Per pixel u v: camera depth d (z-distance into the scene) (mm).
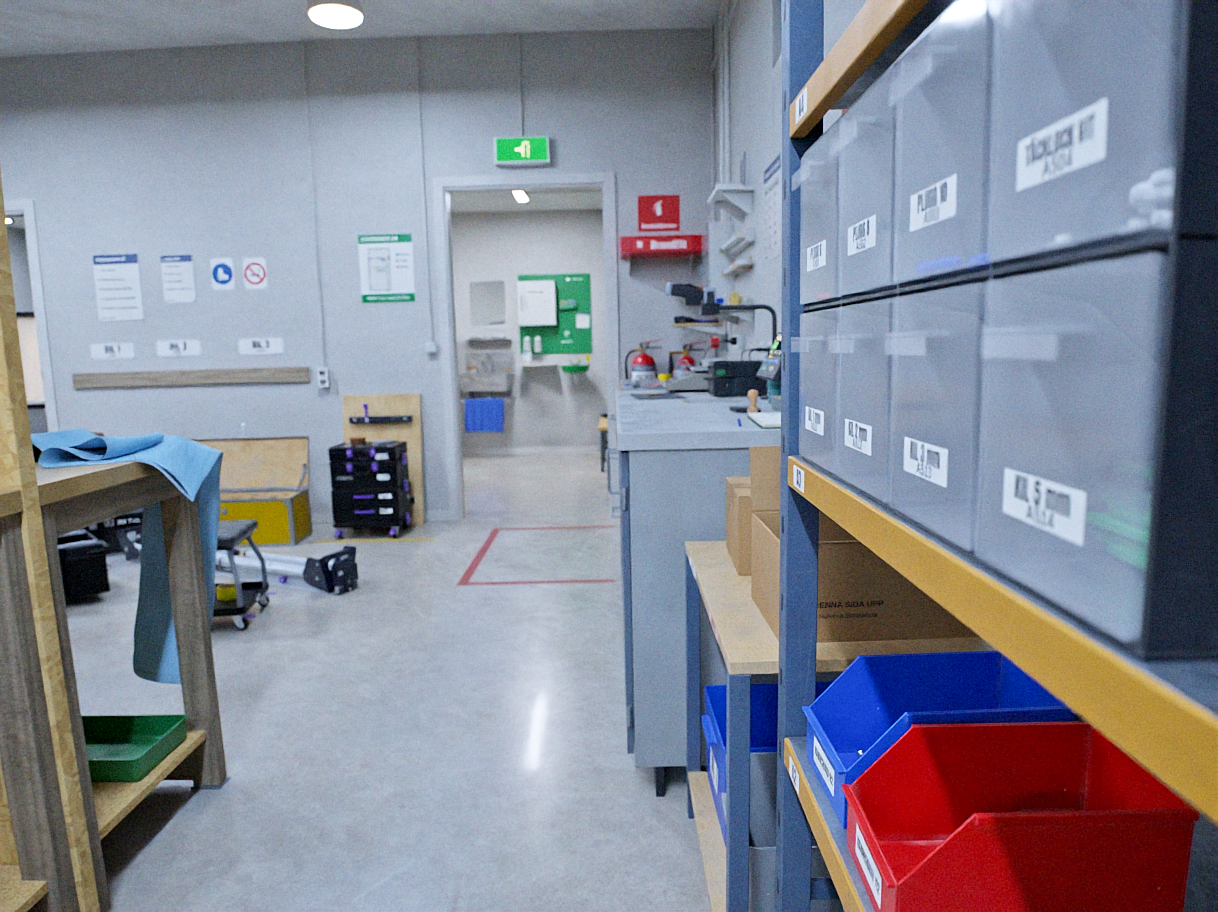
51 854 1398
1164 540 312
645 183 4883
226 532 3185
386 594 3632
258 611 3423
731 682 1100
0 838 1443
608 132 4839
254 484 4846
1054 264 381
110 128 4841
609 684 2604
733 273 4029
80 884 1456
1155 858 613
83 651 2980
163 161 4870
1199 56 285
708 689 1774
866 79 787
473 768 2094
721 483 1824
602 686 2590
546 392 8368
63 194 4901
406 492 4872
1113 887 618
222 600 3339
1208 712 276
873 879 686
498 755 2160
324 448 5135
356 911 1554
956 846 617
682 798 1931
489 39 4761
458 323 8265
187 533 1913
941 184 495
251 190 4896
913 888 624
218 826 1846
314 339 5031
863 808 772
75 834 1447
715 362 2922
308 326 5019
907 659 934
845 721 944
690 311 4998
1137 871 615
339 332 5024
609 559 4147
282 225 4927
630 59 4775
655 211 4906
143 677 2016
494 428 7940
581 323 8251
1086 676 345
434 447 5131
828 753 832
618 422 2059
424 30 4677
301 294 4990
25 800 1382
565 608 3381
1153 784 656
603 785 1999
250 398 5088
